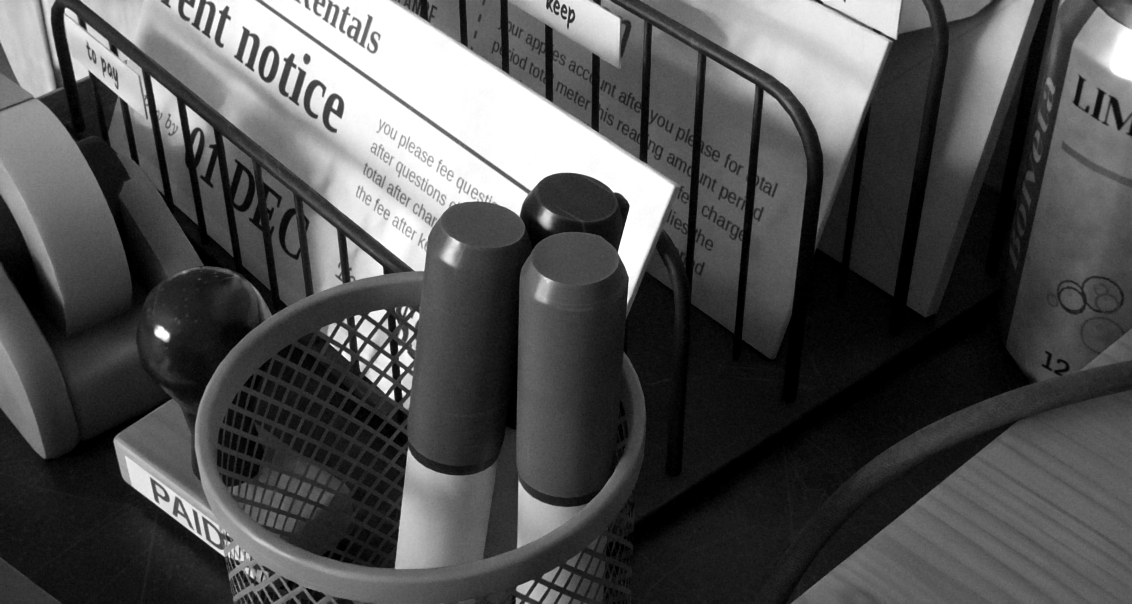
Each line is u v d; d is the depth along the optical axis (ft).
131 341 1.430
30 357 1.363
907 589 0.923
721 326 1.522
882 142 1.517
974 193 1.467
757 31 1.447
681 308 1.263
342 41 1.473
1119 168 1.276
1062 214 1.341
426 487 1.012
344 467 1.414
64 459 1.421
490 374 0.960
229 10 1.588
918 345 1.509
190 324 1.198
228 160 1.595
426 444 0.992
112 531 1.358
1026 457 1.002
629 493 0.973
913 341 1.506
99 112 1.695
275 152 1.544
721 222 1.503
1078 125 1.291
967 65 1.430
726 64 1.317
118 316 1.455
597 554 0.974
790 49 1.424
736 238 1.493
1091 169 1.295
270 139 1.549
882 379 1.498
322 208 1.361
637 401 1.009
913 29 1.433
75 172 1.382
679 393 1.318
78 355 1.416
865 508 1.377
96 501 1.383
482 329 0.938
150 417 1.371
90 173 1.387
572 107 1.622
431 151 1.397
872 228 1.547
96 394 1.408
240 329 1.210
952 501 0.974
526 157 1.321
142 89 1.561
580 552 1.006
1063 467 0.995
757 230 1.474
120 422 1.443
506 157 1.337
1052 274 1.376
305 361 1.518
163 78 1.514
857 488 1.051
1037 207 1.373
